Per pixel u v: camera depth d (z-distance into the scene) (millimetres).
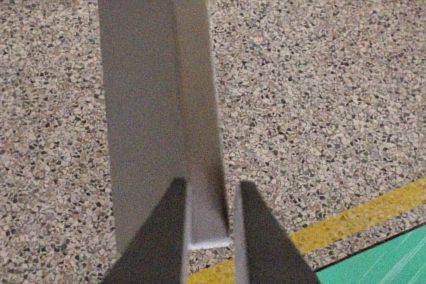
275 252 170
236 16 1758
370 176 1551
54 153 1523
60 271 1389
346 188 1531
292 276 161
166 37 212
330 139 1593
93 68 1645
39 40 1675
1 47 1656
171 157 214
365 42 1745
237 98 1631
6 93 1592
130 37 270
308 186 1527
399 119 1634
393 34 1765
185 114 202
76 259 1404
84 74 1634
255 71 1675
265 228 179
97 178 1500
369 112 1638
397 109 1648
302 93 1652
